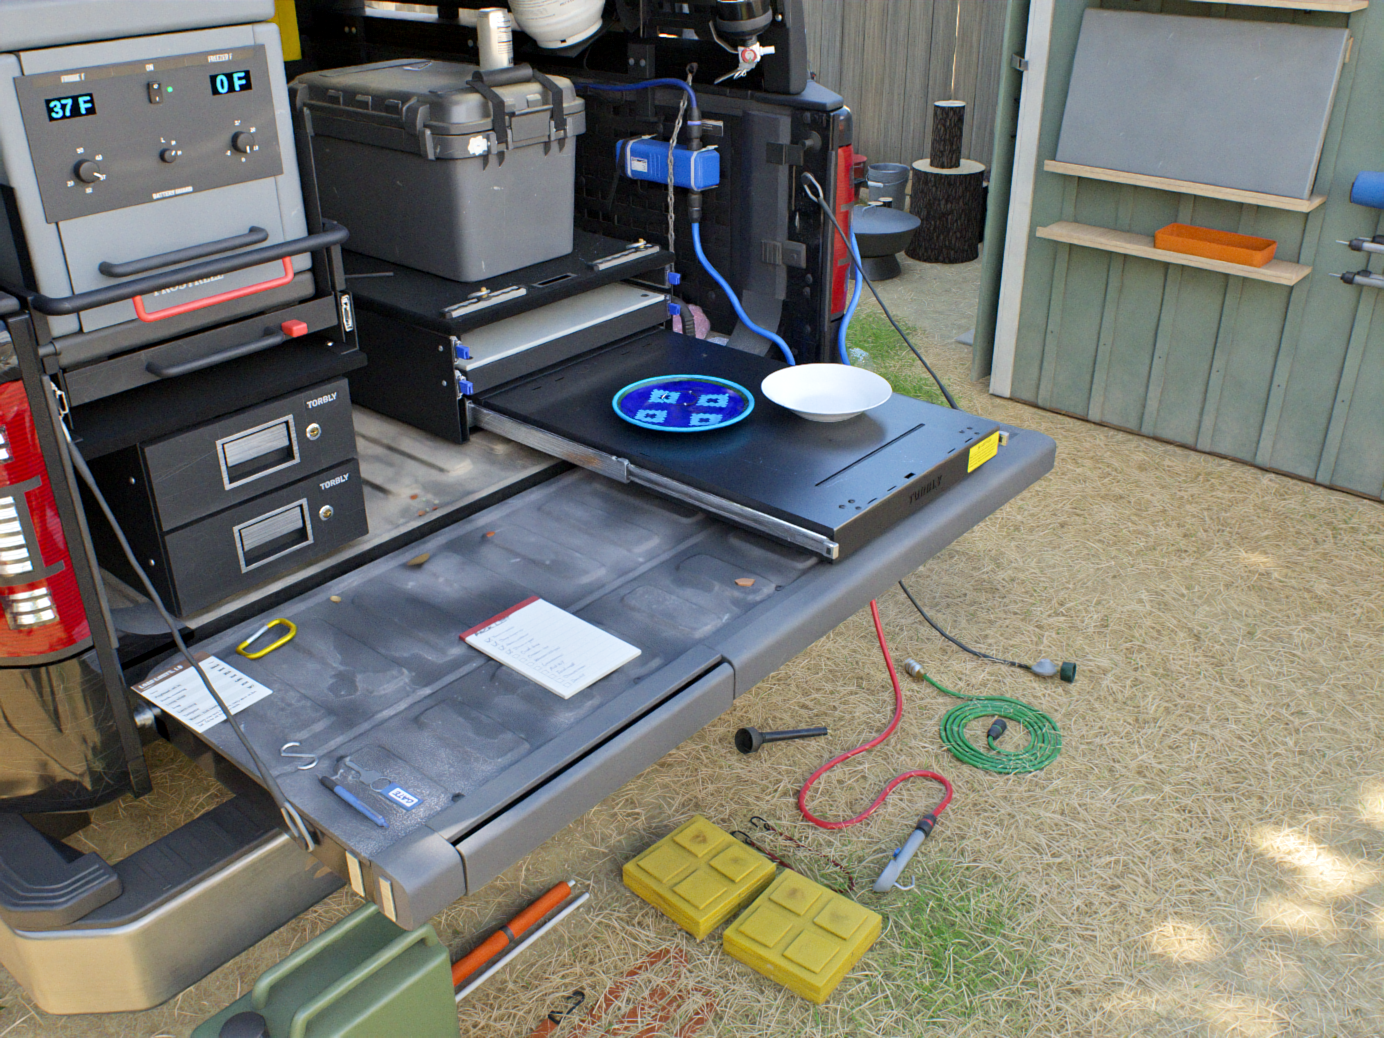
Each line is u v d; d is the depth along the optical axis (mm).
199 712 1594
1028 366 4614
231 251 1731
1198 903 2440
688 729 1651
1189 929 2379
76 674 1555
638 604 1822
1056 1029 2183
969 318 5557
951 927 2365
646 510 2098
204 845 1706
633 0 2705
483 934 2390
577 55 2824
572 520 2054
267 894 1763
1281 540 3720
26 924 1568
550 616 1784
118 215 1594
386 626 1786
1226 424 4198
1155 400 4320
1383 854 2539
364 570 1915
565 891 2449
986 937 2353
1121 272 4234
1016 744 2865
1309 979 2266
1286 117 3609
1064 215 4293
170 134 1610
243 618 1828
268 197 1749
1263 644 3250
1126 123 3910
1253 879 2498
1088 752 2860
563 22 2604
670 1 2680
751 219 2629
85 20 1489
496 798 1443
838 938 2302
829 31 7367
